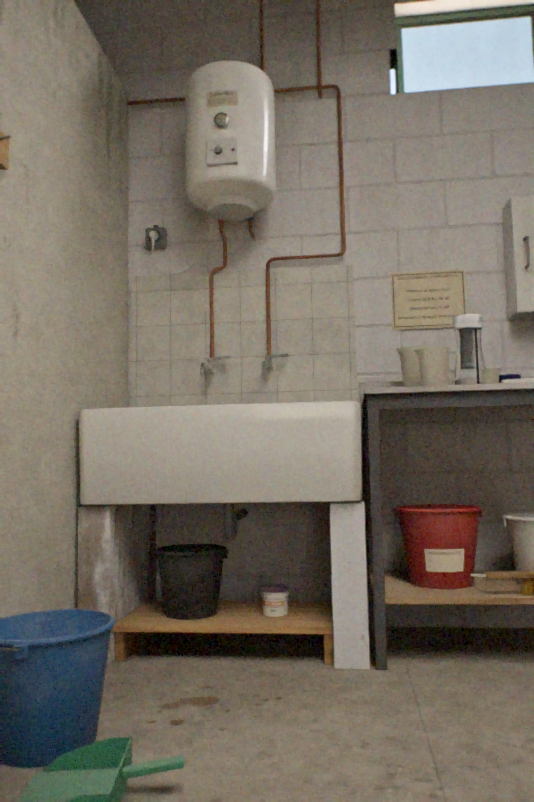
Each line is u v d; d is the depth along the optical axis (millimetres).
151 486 2076
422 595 1995
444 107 2659
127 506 2283
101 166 2470
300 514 2567
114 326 2558
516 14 2751
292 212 2690
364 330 2607
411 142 2661
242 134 2367
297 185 2700
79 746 1414
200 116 2399
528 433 2495
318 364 2600
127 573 2262
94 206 2387
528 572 1969
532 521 2070
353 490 2003
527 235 2438
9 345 1748
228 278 2678
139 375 2682
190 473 2065
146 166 2786
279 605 2175
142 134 2802
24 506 1802
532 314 2451
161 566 2196
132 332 2704
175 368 2667
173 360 2671
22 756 1363
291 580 2545
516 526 2124
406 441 2548
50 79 2050
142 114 2814
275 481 2032
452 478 2512
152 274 2736
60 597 2009
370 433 2037
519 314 2446
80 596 2094
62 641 1368
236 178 2354
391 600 1983
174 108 2798
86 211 2310
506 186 2598
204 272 2709
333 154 2694
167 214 2753
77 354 2194
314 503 2565
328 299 2621
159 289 2708
